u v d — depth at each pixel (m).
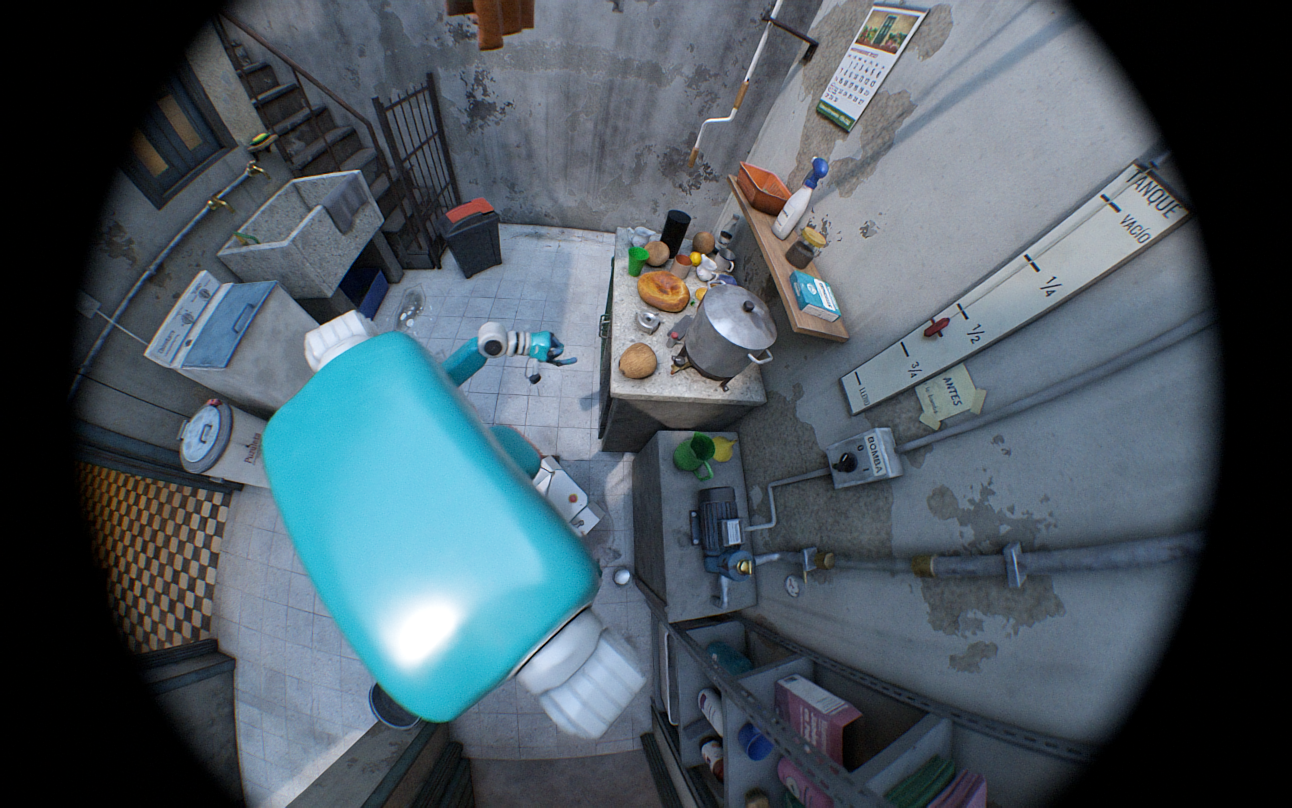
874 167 0.505
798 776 0.372
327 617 0.860
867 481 0.512
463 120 1.405
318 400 0.211
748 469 1.087
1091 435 0.171
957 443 0.374
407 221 1.486
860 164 0.542
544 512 0.248
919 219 0.424
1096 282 0.153
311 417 0.202
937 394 0.416
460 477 0.226
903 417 0.491
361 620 0.151
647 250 1.075
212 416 0.598
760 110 1.486
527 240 2.236
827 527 0.666
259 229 0.806
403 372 0.250
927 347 0.428
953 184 0.337
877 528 0.519
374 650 0.144
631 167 1.925
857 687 0.445
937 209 0.381
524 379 1.707
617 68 1.258
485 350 0.574
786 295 0.638
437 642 0.164
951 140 0.314
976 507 0.324
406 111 1.230
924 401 0.443
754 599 0.901
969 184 0.308
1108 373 0.147
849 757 0.330
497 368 1.693
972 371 0.352
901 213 0.462
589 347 1.912
